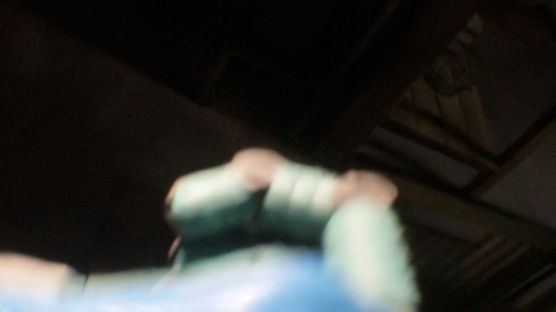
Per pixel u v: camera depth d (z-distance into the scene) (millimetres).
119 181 655
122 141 1797
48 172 1600
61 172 1621
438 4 1670
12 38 1828
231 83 2217
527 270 650
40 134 1662
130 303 85
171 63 2125
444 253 639
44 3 1997
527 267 650
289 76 1960
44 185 1568
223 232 158
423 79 2455
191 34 2284
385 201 149
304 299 92
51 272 1428
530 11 1962
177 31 2255
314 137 2120
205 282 93
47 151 1639
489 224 593
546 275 632
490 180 2382
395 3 1740
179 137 1922
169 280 95
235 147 2019
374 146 2409
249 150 2043
